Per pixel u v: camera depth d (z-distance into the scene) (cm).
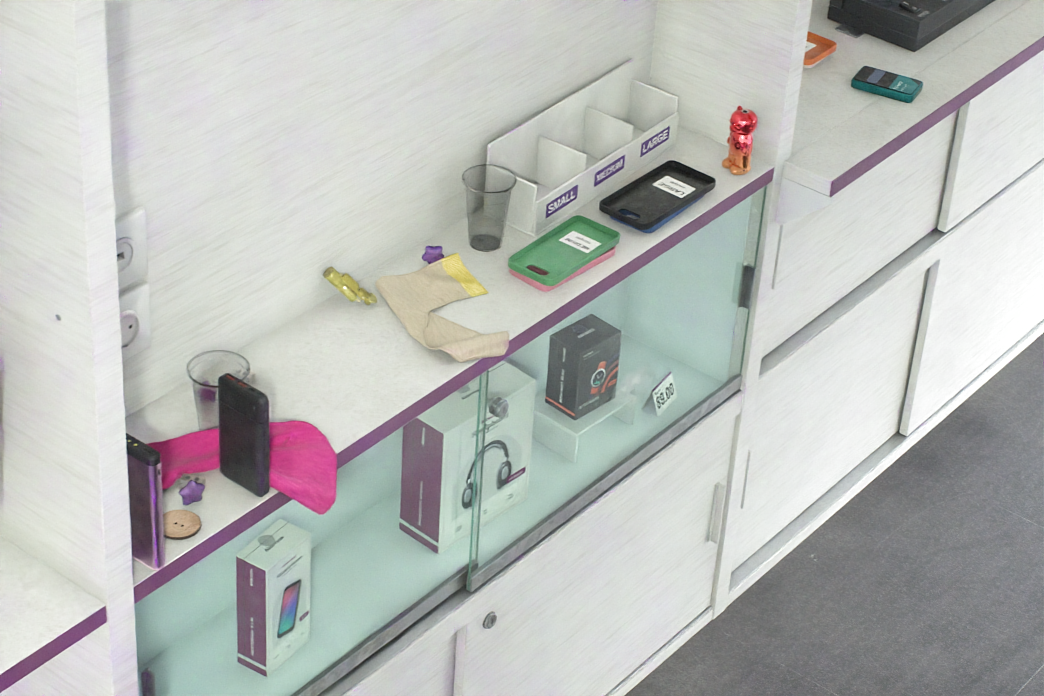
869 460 396.3
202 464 251.8
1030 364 444.4
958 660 372.7
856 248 357.2
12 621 231.5
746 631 375.4
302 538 277.8
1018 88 379.0
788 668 368.6
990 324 413.8
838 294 358.8
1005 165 388.3
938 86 339.2
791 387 358.6
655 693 362.0
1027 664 372.9
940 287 386.8
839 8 353.3
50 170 208.7
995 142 380.5
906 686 366.8
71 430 224.9
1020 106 383.0
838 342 366.4
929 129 361.4
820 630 376.7
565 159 303.3
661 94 317.0
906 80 337.0
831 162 318.6
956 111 367.2
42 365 223.3
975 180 380.1
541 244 294.1
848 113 330.6
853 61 344.2
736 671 367.3
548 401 324.0
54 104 204.0
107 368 219.3
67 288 214.9
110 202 210.2
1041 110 391.4
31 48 202.7
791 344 349.3
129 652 240.7
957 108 338.8
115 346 218.9
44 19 199.7
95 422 221.5
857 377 378.7
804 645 373.4
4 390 229.7
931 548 396.0
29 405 227.9
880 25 349.6
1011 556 395.5
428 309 281.1
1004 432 425.4
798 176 317.6
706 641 372.8
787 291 343.1
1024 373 441.7
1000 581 389.8
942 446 420.6
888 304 376.8
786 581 386.4
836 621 378.8
